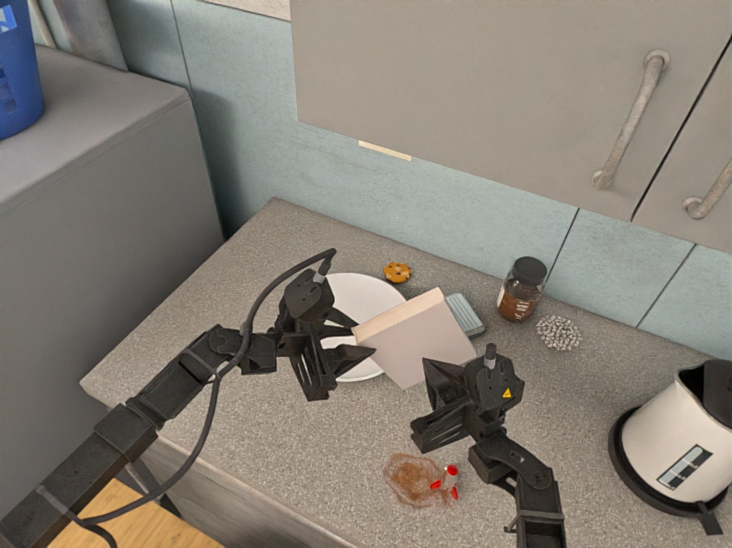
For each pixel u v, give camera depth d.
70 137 0.829
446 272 1.106
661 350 0.981
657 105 0.465
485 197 0.982
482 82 0.527
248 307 1.016
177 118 0.963
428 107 0.575
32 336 0.839
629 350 0.978
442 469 0.801
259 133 1.150
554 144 0.535
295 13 0.574
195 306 1.012
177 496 1.193
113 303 0.983
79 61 1.024
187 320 0.987
